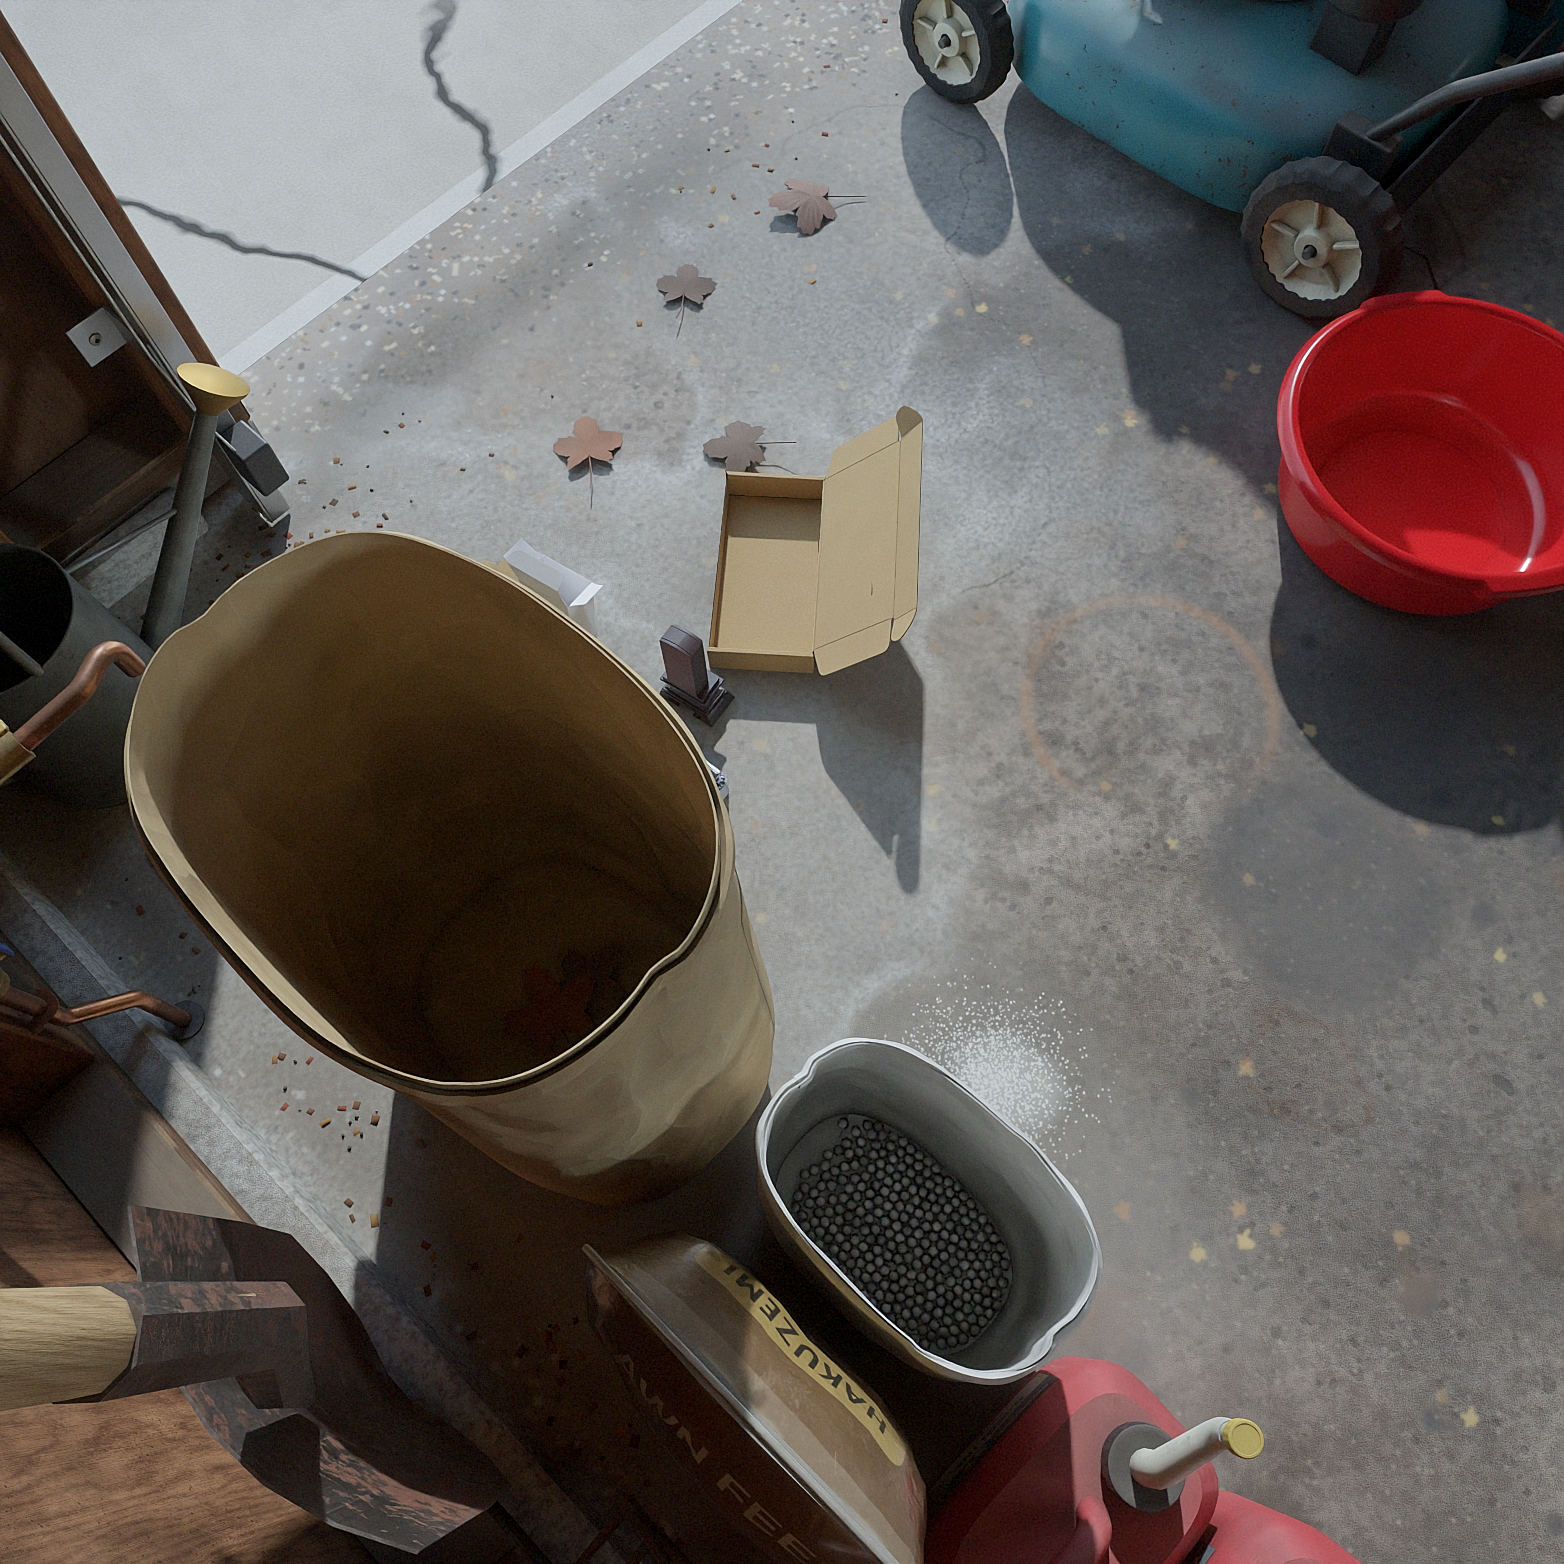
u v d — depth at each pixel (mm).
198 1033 1274
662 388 1581
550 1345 1158
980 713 1402
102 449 1434
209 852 825
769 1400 771
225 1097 1240
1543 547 1463
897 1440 830
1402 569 1313
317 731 936
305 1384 612
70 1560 701
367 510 1515
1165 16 1554
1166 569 1471
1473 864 1328
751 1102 1118
